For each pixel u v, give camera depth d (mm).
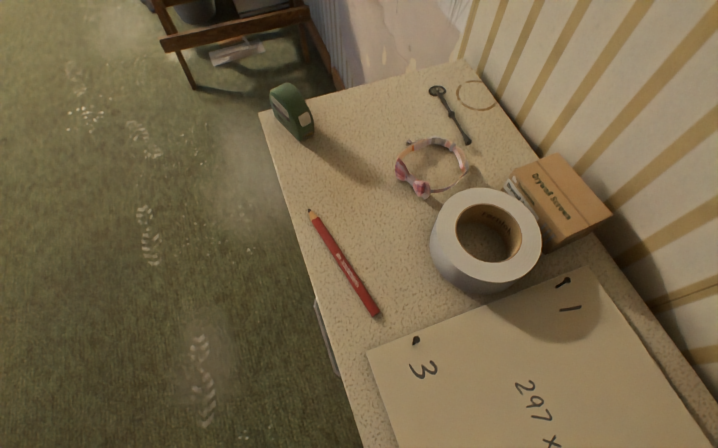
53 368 1198
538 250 420
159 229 1433
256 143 1628
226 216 1458
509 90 591
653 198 412
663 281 432
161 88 1794
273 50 1916
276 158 544
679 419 370
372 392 396
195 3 1914
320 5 1617
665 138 379
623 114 415
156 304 1295
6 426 1121
